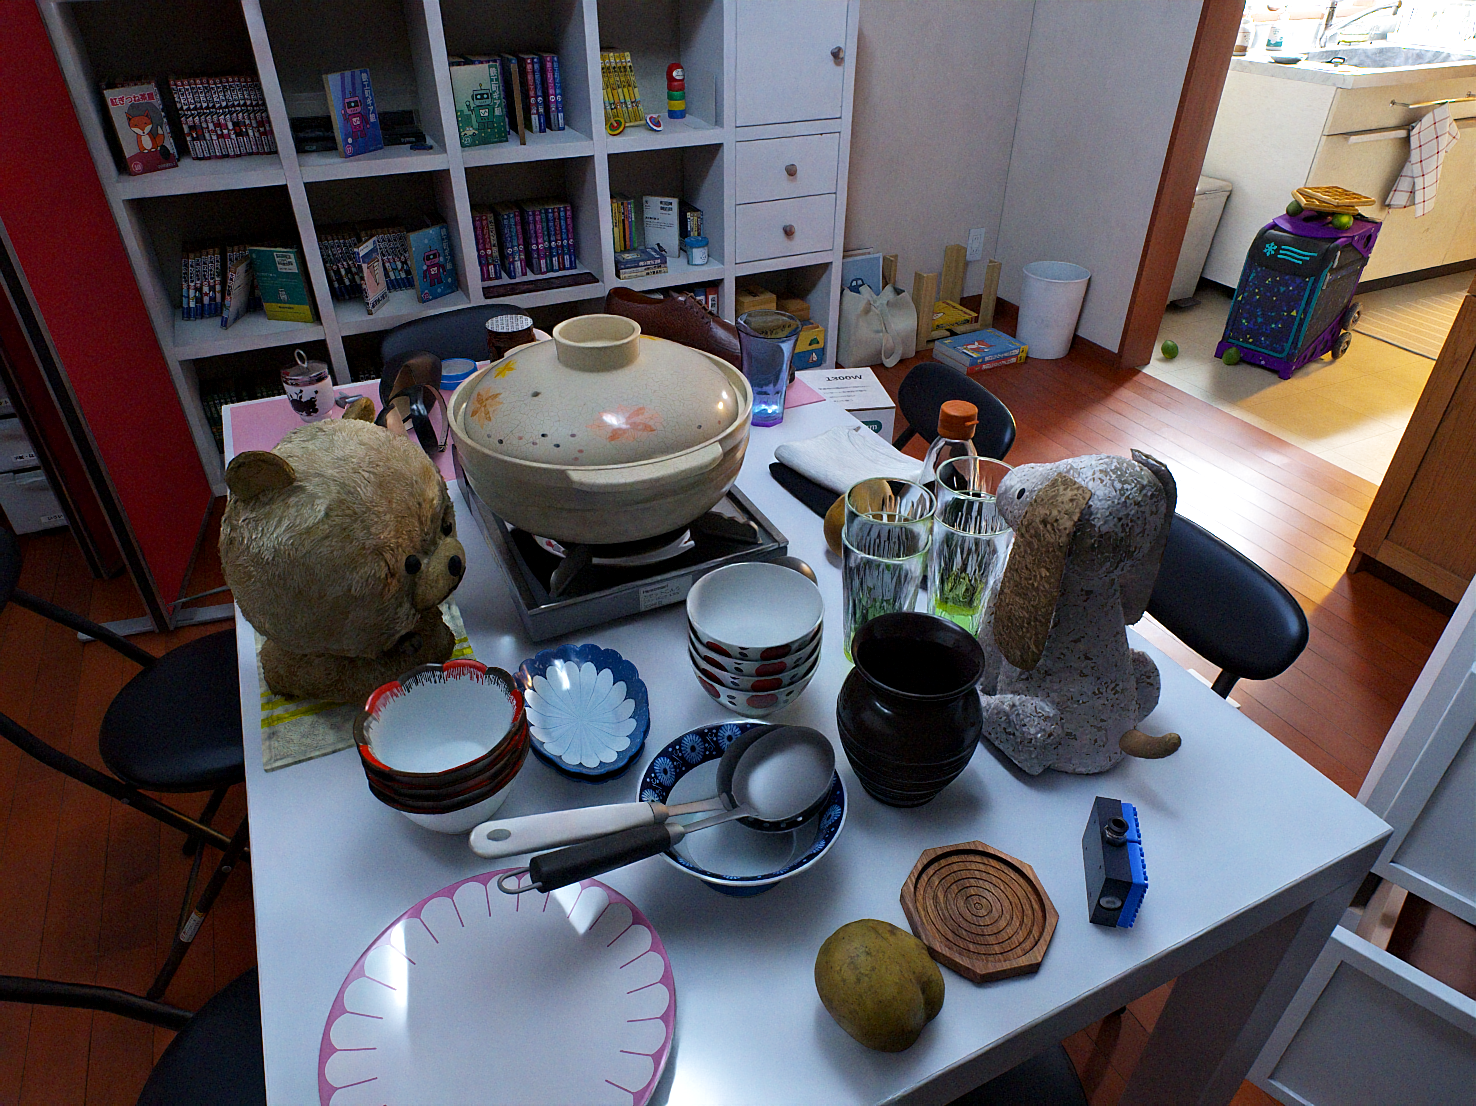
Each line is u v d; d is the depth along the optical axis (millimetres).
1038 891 663
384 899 671
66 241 1768
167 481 2104
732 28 2445
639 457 833
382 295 2490
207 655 1271
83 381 1742
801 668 761
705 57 2568
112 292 1958
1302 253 2946
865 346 3132
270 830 721
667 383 879
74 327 1741
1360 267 3085
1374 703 1843
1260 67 3307
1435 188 3343
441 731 729
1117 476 668
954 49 3088
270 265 2325
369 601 719
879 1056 580
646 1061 558
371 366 2676
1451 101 3241
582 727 785
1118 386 3072
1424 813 969
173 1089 807
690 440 856
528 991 606
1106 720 743
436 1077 560
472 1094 553
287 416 1304
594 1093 548
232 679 1228
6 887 1490
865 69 2989
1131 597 773
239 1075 812
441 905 645
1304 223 3031
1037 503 683
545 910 648
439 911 642
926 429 1486
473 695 728
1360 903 1303
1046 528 676
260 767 774
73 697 1849
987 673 822
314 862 697
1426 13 3727
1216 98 2752
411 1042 576
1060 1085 815
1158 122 2818
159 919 1443
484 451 836
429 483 774
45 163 1731
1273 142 3330
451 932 634
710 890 678
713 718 822
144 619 2028
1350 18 3498
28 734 1069
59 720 1797
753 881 607
